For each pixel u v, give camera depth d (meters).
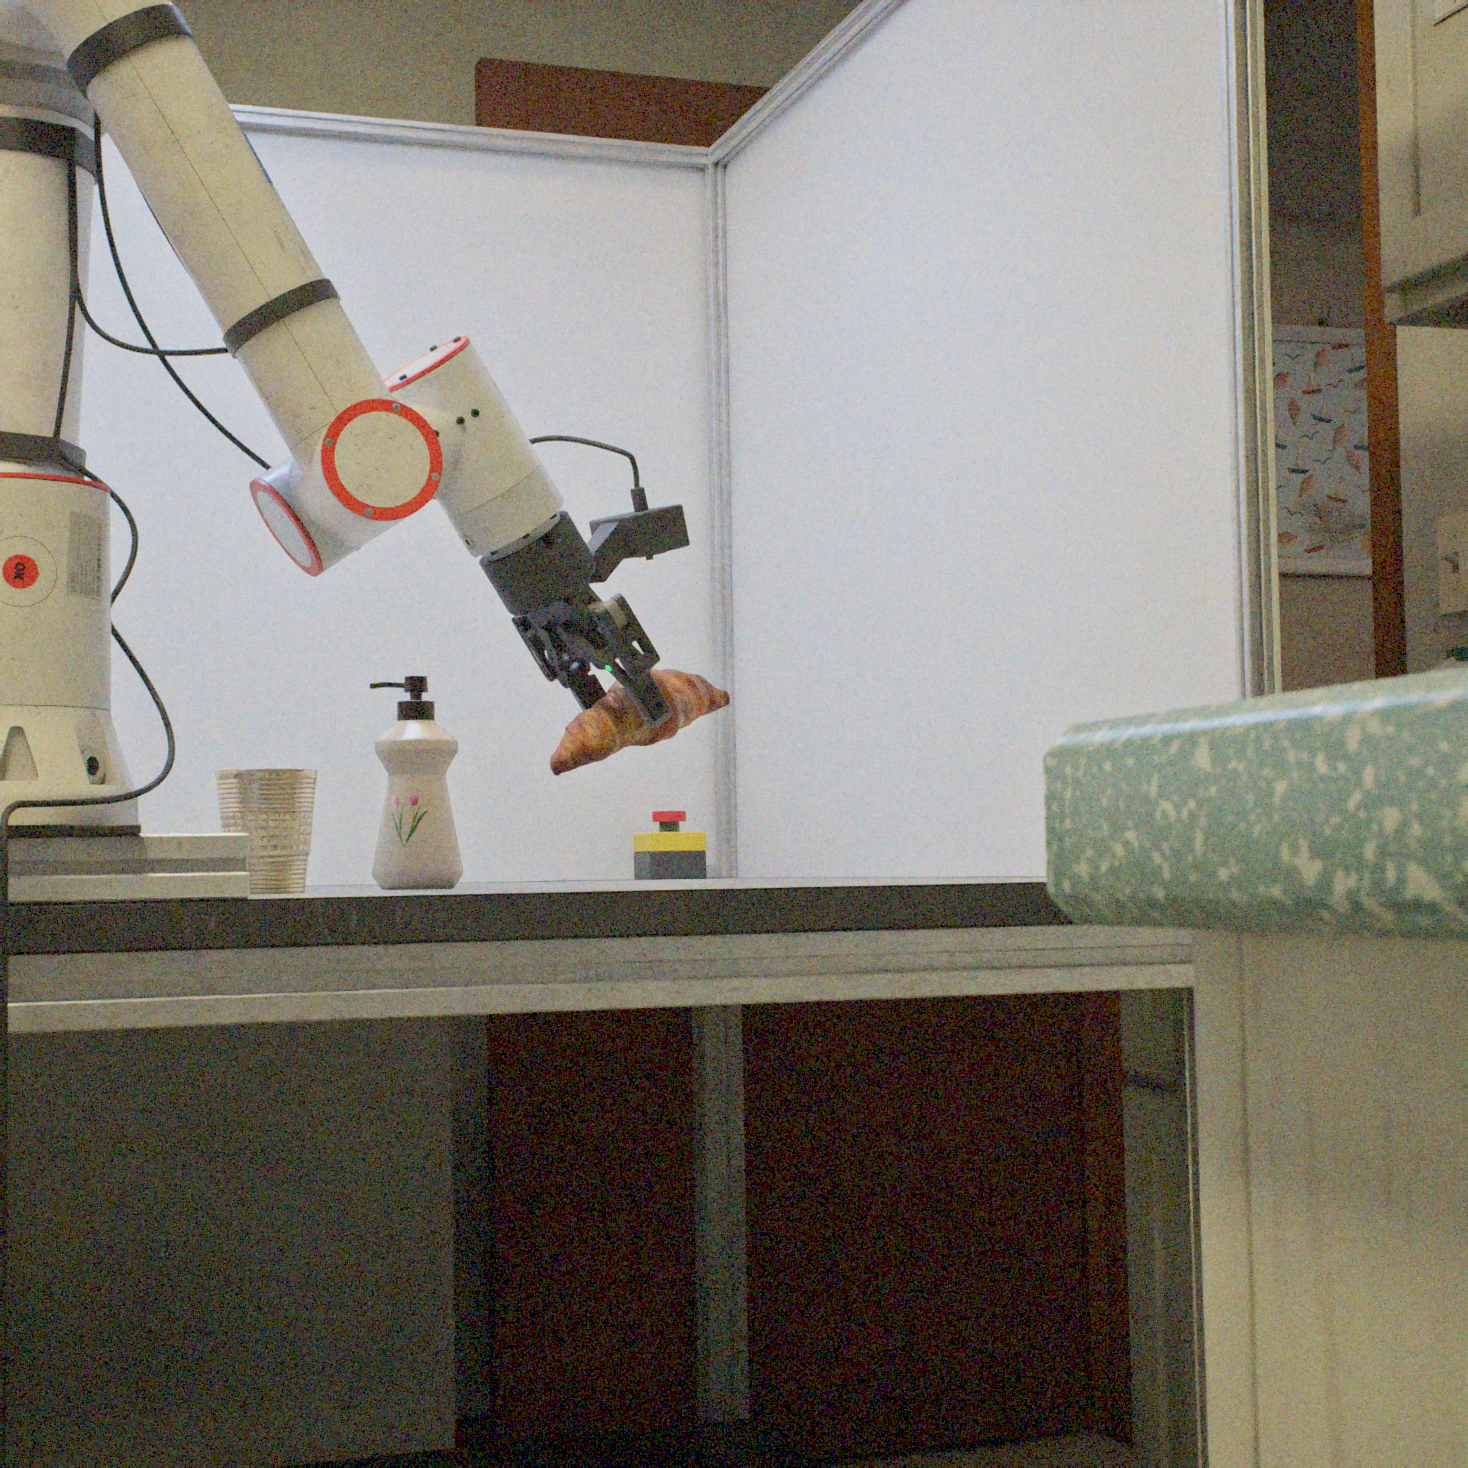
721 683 2.777
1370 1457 0.372
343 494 1.482
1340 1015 0.380
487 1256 3.430
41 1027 1.380
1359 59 2.797
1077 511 1.944
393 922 1.441
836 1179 3.420
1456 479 2.622
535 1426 3.247
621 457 2.774
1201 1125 0.424
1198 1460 1.646
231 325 1.492
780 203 2.632
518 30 3.553
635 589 2.770
